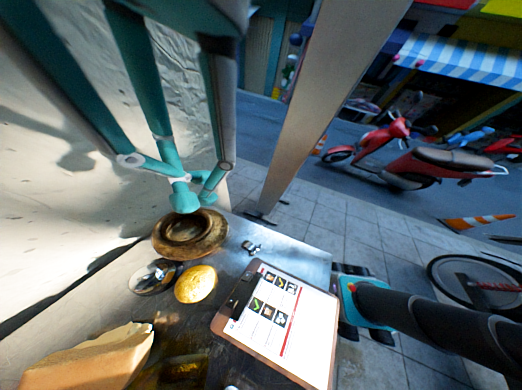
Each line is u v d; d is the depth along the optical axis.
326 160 2.231
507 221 1.961
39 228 0.155
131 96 0.156
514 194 2.849
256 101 5.335
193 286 0.224
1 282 0.154
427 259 1.206
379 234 1.322
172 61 0.170
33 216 0.145
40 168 0.131
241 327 0.219
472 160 1.308
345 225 1.328
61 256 0.190
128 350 0.155
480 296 0.767
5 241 0.139
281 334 0.221
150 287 0.208
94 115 0.051
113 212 0.217
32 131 0.116
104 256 0.250
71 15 0.102
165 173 0.100
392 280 1.007
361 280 0.627
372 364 0.673
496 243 1.546
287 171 0.472
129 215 0.245
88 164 0.159
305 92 0.261
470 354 0.292
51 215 0.157
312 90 0.254
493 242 1.550
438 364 0.716
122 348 0.157
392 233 1.364
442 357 0.740
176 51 0.167
